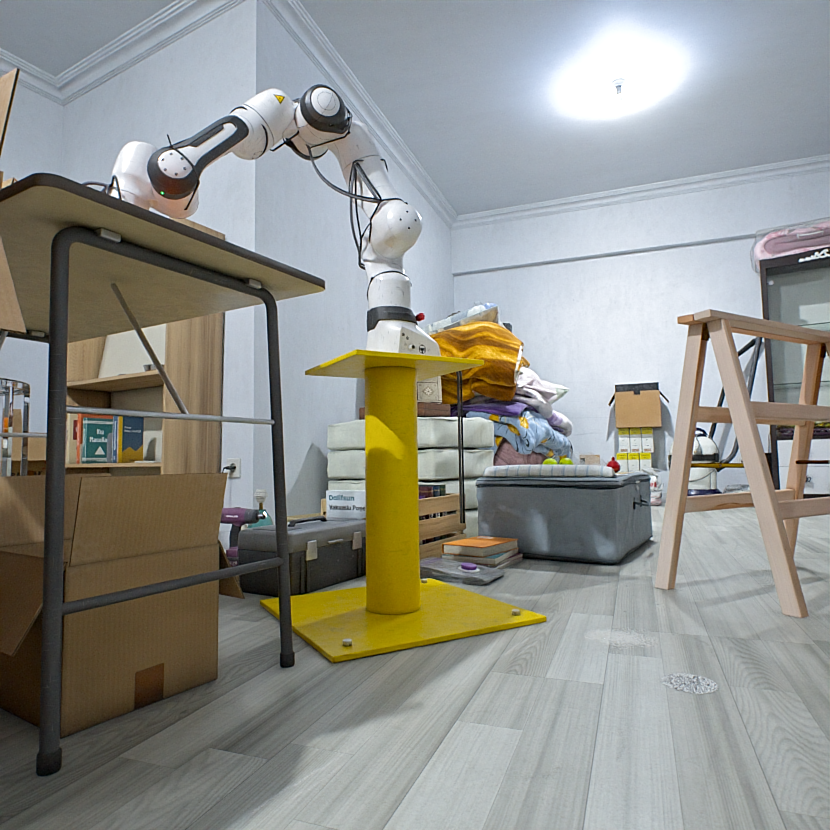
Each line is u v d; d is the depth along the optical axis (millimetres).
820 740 769
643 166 4477
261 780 693
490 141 4092
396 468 1405
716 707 874
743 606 1452
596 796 650
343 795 659
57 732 725
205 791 671
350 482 2842
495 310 3862
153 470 2784
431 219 4934
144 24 2935
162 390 2786
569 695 926
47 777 706
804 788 660
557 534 2105
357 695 938
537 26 3006
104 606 863
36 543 1079
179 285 1114
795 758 725
